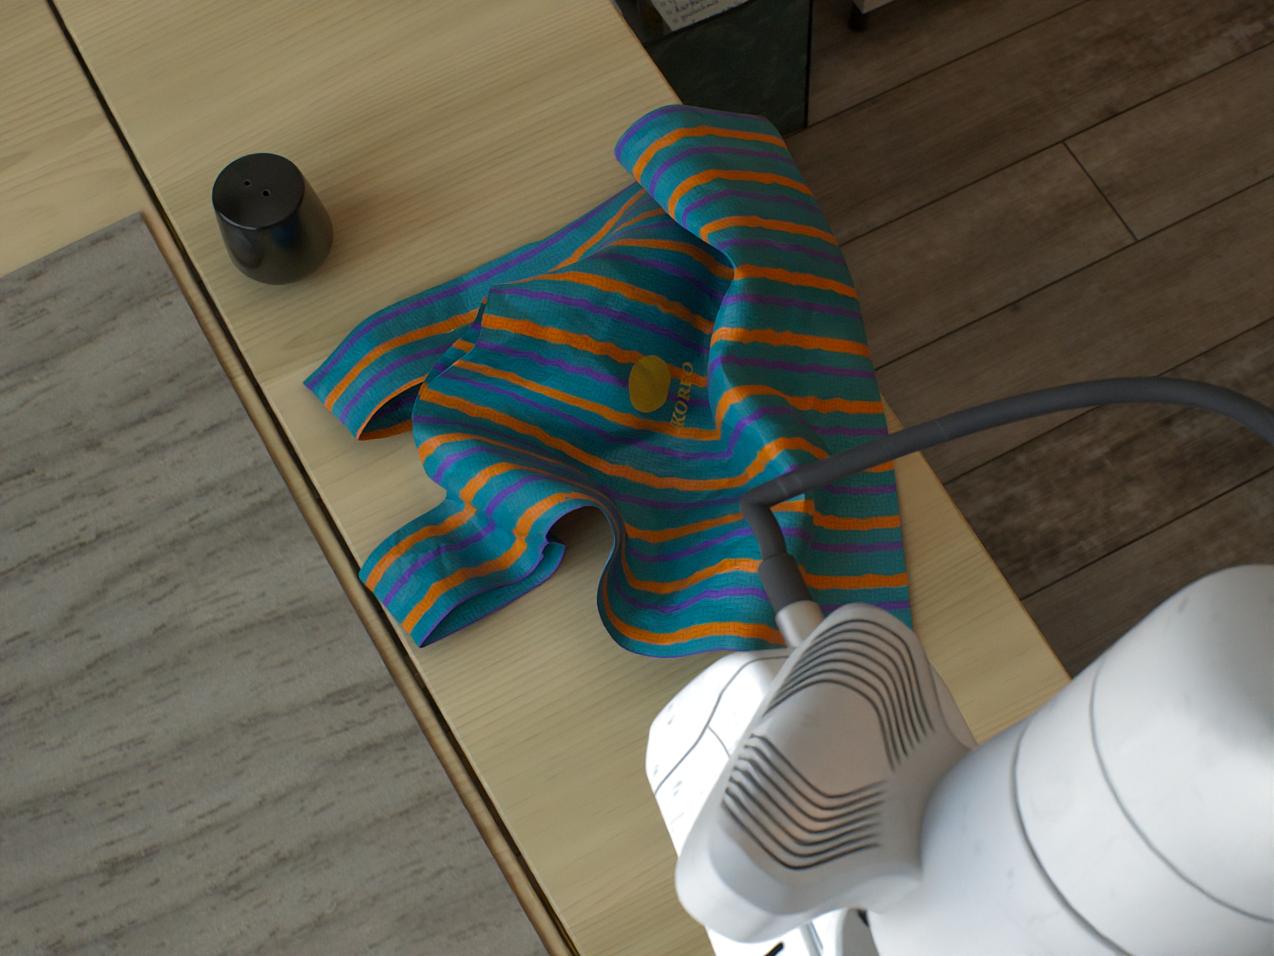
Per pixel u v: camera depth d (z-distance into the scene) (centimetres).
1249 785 35.2
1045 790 39.3
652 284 110.1
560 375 108.5
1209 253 196.8
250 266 113.7
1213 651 36.8
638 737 107.8
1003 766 41.1
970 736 50.1
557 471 107.0
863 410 112.8
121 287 117.7
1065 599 185.6
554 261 117.2
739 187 110.4
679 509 110.7
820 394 111.6
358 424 111.8
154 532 112.5
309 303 117.2
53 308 117.5
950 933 41.2
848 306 113.2
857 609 46.0
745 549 103.3
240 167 111.0
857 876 41.6
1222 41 205.0
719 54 181.3
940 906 41.4
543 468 106.4
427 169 119.9
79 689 109.5
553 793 106.9
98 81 123.1
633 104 120.9
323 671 109.3
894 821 42.7
